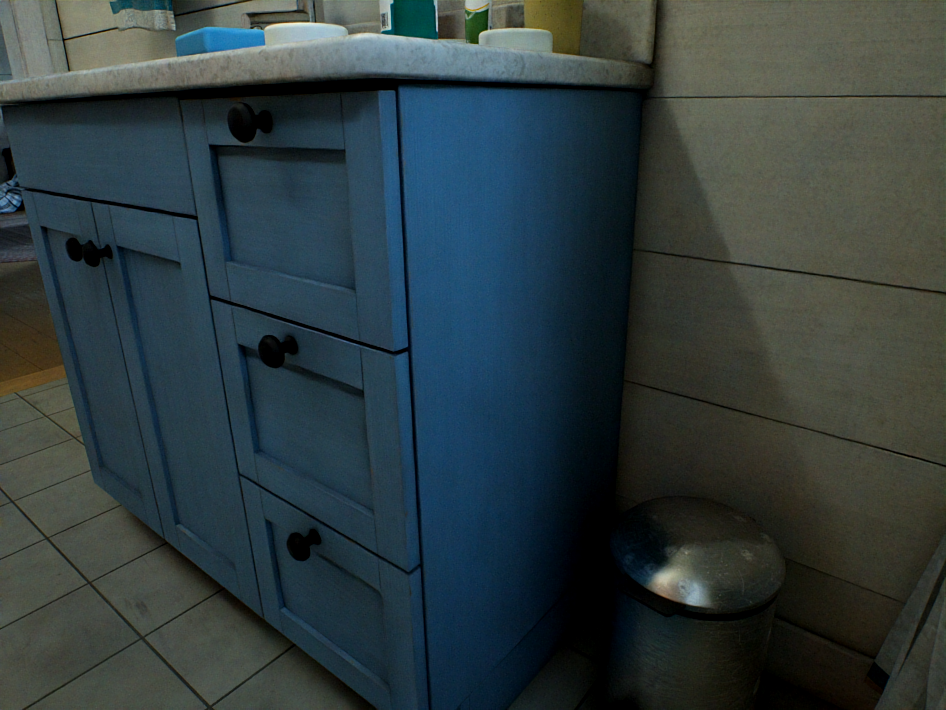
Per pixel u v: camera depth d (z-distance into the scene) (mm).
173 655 966
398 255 531
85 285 988
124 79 670
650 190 845
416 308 559
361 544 674
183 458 933
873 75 657
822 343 765
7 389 1909
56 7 1790
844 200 706
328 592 768
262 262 655
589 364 849
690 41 761
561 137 682
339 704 885
